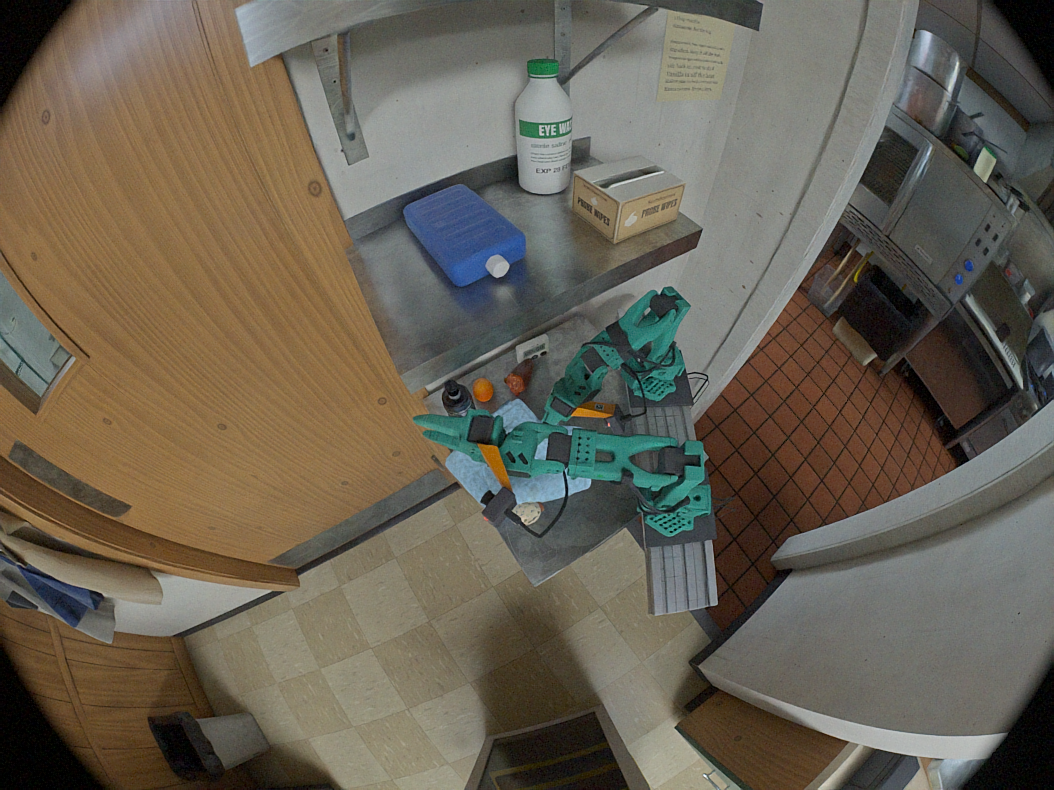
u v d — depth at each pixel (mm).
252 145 257
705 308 1078
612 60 411
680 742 892
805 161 543
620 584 1296
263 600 1179
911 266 1207
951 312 1140
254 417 625
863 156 440
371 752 872
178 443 518
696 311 1122
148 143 196
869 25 209
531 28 324
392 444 1018
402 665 1119
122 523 491
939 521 478
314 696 990
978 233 723
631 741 924
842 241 2228
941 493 508
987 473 348
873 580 627
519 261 400
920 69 521
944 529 467
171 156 234
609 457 701
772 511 1396
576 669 1119
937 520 484
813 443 1549
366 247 429
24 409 165
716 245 909
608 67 420
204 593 830
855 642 482
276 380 603
